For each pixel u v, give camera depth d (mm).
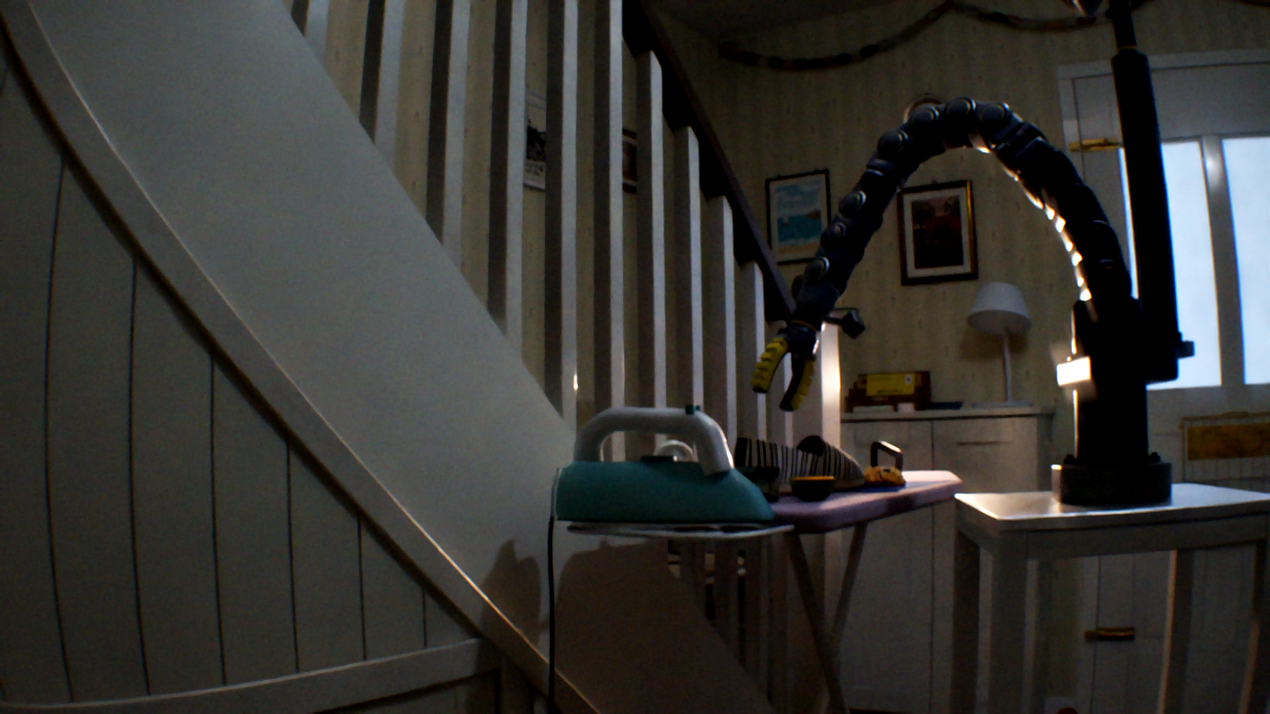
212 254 864
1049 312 2847
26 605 656
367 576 1001
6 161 660
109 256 763
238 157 891
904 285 3116
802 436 1968
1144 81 1083
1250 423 2472
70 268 727
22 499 669
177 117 828
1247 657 970
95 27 738
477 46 2496
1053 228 2850
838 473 1401
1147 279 1073
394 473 1049
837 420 2009
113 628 735
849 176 3243
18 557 657
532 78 2684
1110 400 1138
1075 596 2737
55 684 666
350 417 1002
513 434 1219
